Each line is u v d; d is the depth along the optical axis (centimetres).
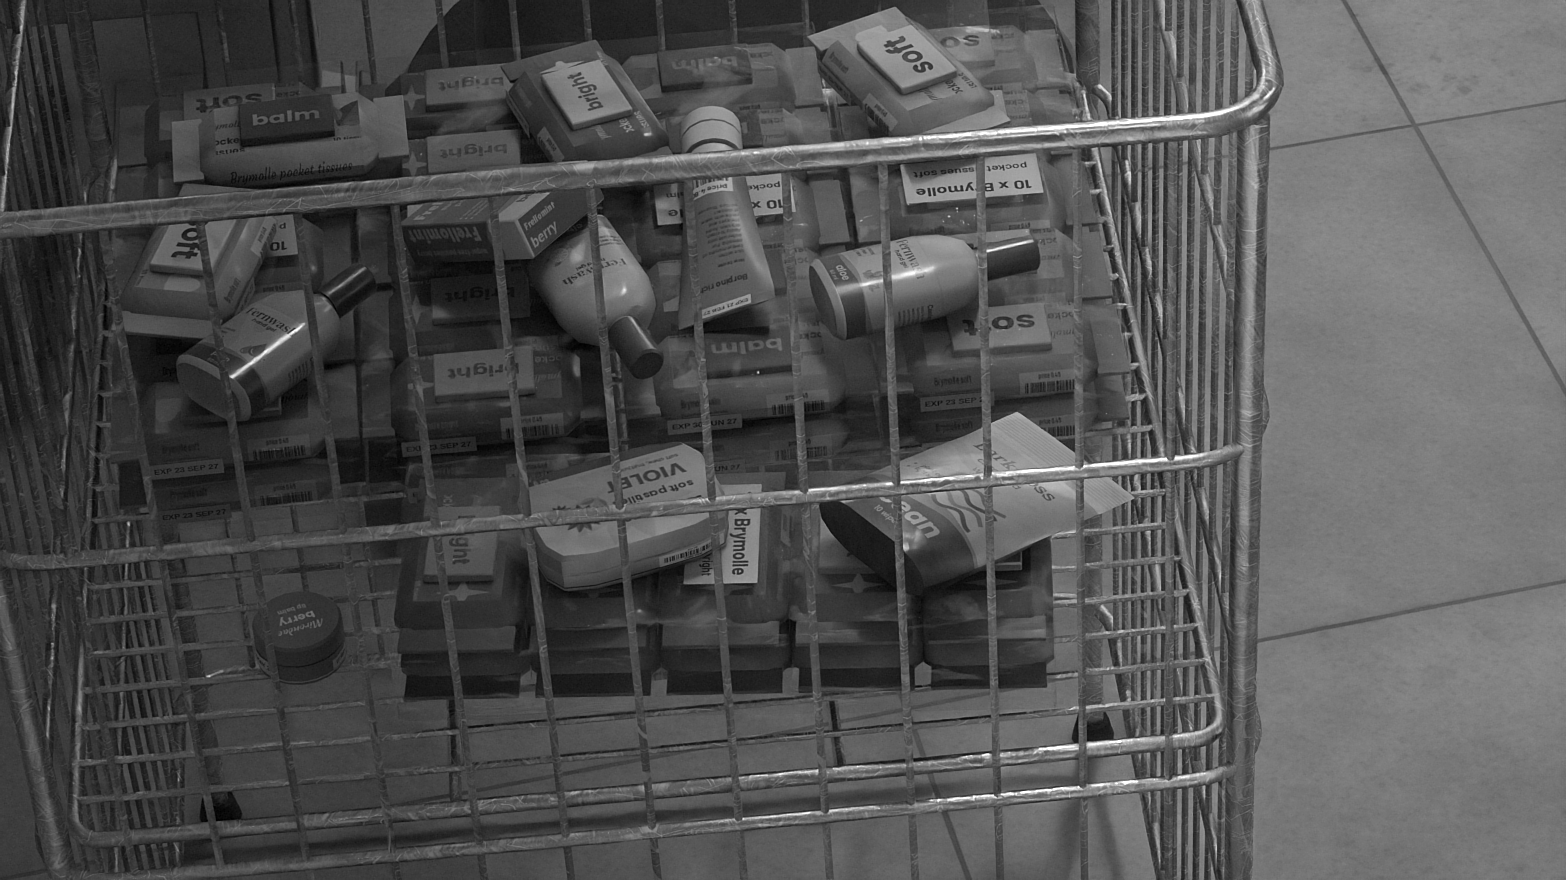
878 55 207.3
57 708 248.1
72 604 194.9
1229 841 187.6
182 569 230.0
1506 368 276.9
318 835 241.4
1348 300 281.5
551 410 192.0
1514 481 268.6
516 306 196.2
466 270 199.6
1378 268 284.1
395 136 203.2
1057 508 185.3
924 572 180.5
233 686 250.2
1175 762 218.3
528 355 193.6
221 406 189.0
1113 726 250.9
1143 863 242.7
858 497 171.0
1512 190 291.0
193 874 177.1
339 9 302.1
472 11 266.4
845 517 183.1
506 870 240.1
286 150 200.9
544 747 247.6
